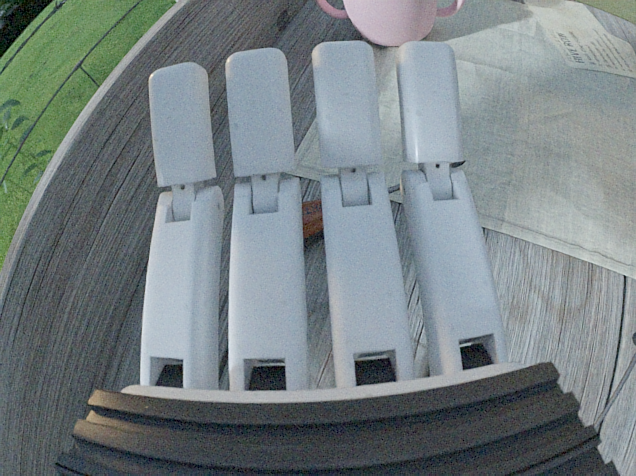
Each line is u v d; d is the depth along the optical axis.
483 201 0.196
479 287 0.063
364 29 0.258
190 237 0.071
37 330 0.156
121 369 0.215
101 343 0.210
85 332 0.195
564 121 0.202
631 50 0.210
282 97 0.071
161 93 0.069
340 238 0.069
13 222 1.822
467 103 0.230
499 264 0.180
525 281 0.171
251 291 0.065
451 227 0.069
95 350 0.205
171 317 0.063
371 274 0.065
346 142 0.072
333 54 0.067
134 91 0.196
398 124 0.237
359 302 0.063
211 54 0.252
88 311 0.197
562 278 0.164
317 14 0.337
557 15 0.251
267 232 0.071
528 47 0.240
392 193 0.215
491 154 0.208
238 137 0.072
